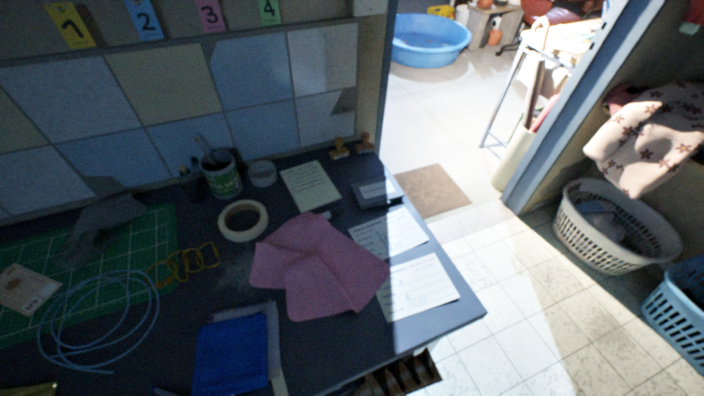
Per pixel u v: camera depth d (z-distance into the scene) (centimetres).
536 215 187.0
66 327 53.7
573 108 136.8
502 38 350.2
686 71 136.0
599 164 130.9
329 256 64.2
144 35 51.1
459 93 279.0
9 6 45.2
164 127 65.7
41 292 57.3
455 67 312.5
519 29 378.7
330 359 51.4
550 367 131.7
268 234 67.6
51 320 54.1
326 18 63.6
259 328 52.5
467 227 179.6
